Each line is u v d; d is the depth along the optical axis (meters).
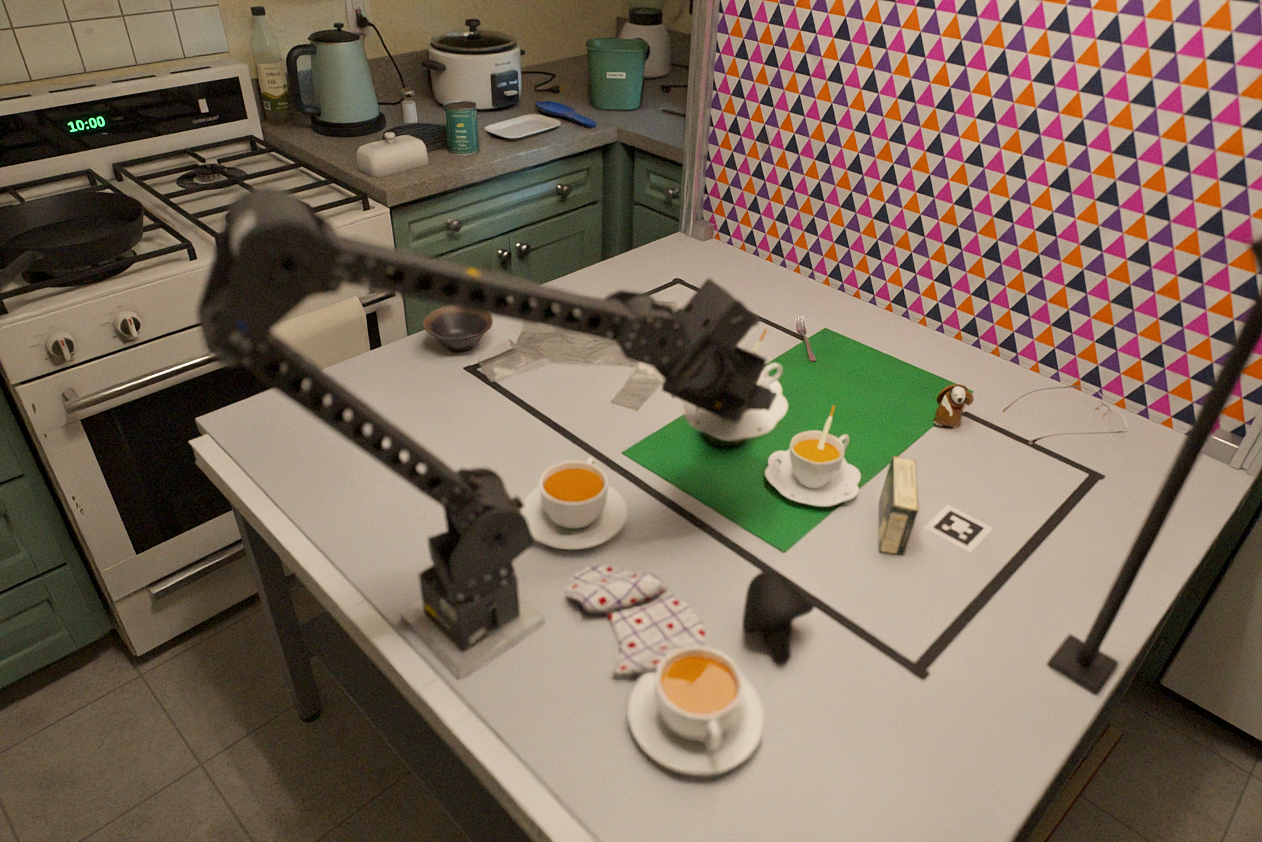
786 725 0.967
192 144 2.044
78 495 1.628
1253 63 1.195
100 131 1.896
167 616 1.896
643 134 2.223
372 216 1.833
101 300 1.516
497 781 0.912
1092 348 1.508
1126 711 1.920
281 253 0.684
